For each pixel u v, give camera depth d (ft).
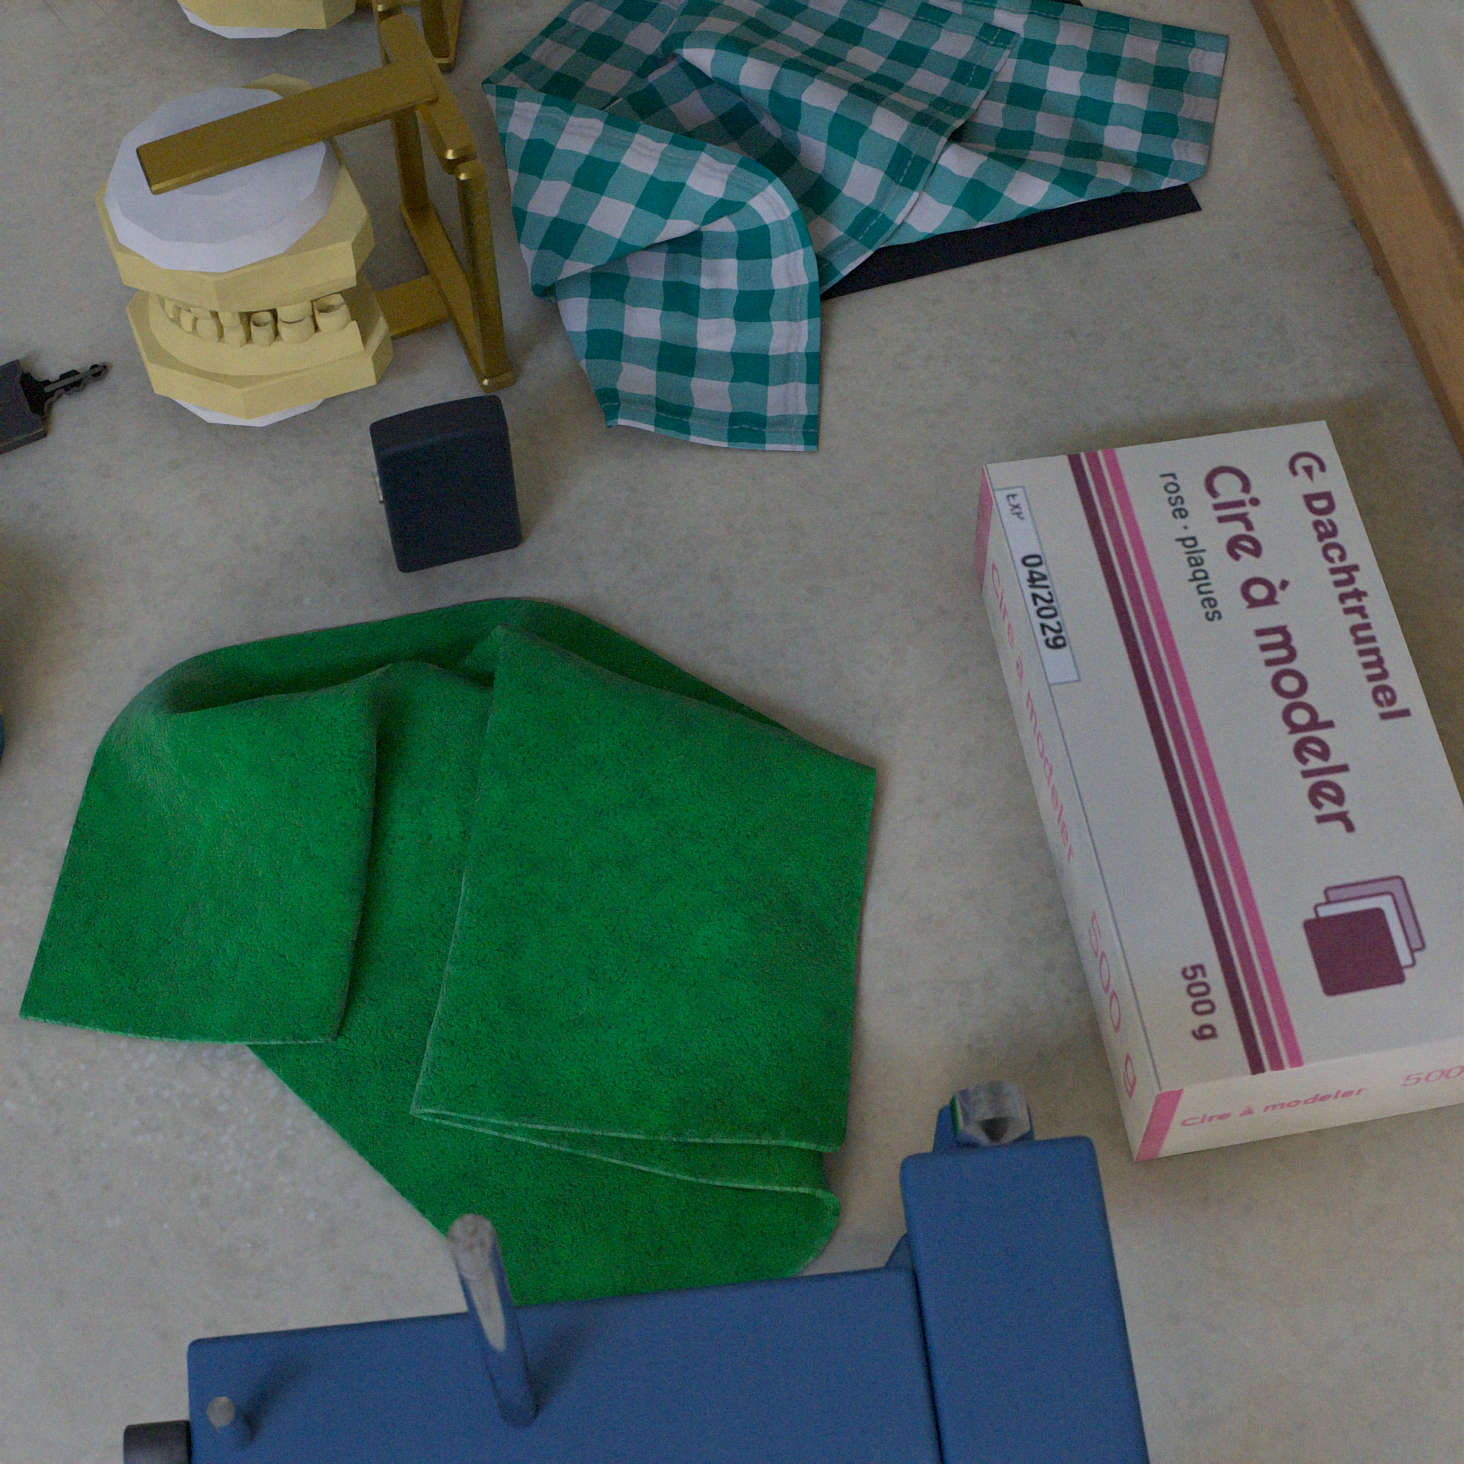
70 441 2.493
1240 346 2.540
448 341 2.540
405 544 2.379
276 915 2.213
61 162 2.650
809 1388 1.690
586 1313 1.711
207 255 2.243
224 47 2.718
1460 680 2.378
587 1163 2.169
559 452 2.482
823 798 2.287
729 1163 2.152
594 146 2.525
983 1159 1.756
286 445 2.487
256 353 2.384
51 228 2.611
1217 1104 2.091
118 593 2.417
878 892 2.284
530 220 2.540
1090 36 2.712
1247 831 2.145
